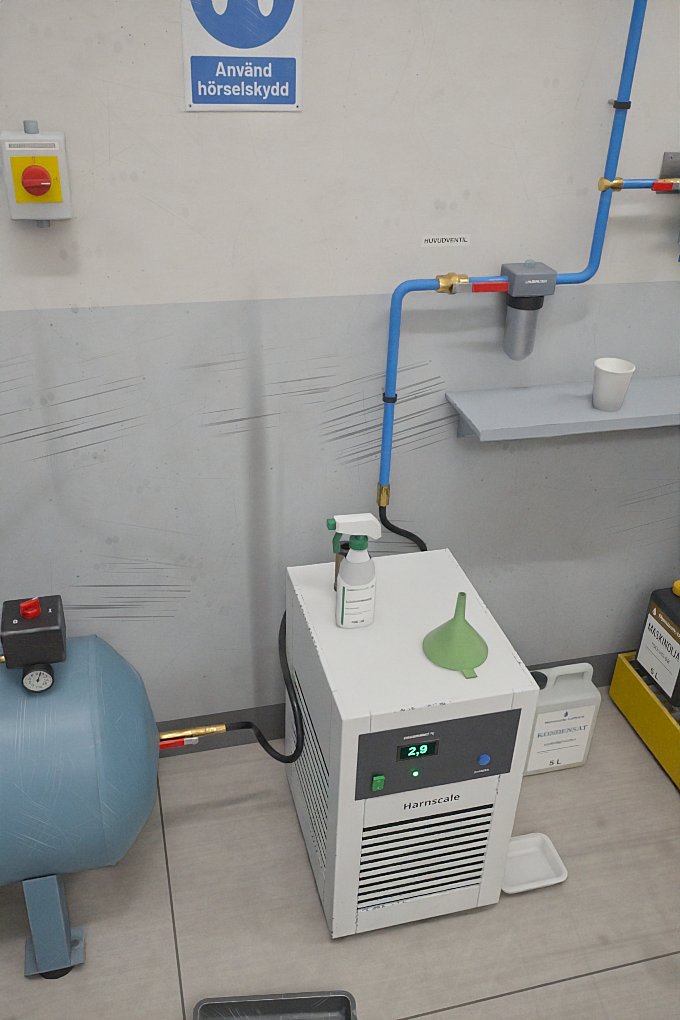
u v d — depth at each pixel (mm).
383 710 1520
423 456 1984
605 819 2117
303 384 1824
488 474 2053
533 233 1788
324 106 1570
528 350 1826
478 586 2215
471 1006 1719
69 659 1665
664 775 2242
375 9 1513
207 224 1619
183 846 2010
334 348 1802
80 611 1959
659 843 2062
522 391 1936
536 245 1802
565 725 2154
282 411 1842
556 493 2131
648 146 1758
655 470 2174
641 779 2228
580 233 1813
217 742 2255
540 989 1753
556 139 1704
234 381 1783
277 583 2056
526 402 1885
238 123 1548
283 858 1992
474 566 2180
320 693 1655
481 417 1812
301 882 1941
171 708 2161
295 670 1893
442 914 1850
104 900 1886
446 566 1900
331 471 1943
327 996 1680
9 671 1630
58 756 1551
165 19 1443
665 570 2353
